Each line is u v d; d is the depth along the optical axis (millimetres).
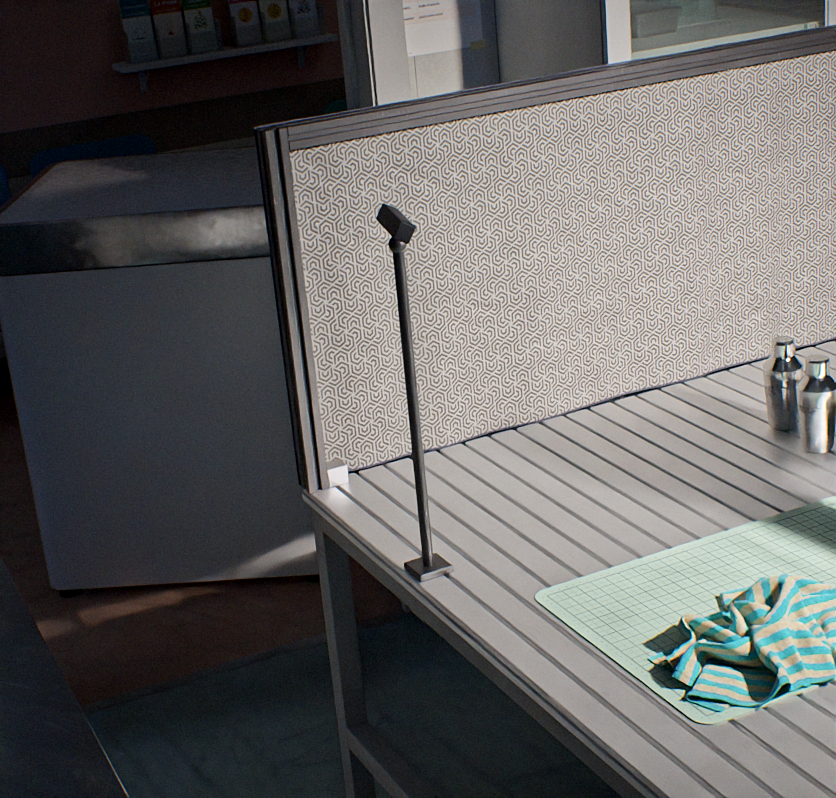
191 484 4018
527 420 3110
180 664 3781
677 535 2606
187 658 3805
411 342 2425
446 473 2923
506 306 3021
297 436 2874
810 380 2817
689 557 2525
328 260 2830
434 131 2848
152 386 3928
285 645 3823
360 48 3417
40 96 5543
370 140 2800
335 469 2901
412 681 3620
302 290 2769
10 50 5457
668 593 2421
